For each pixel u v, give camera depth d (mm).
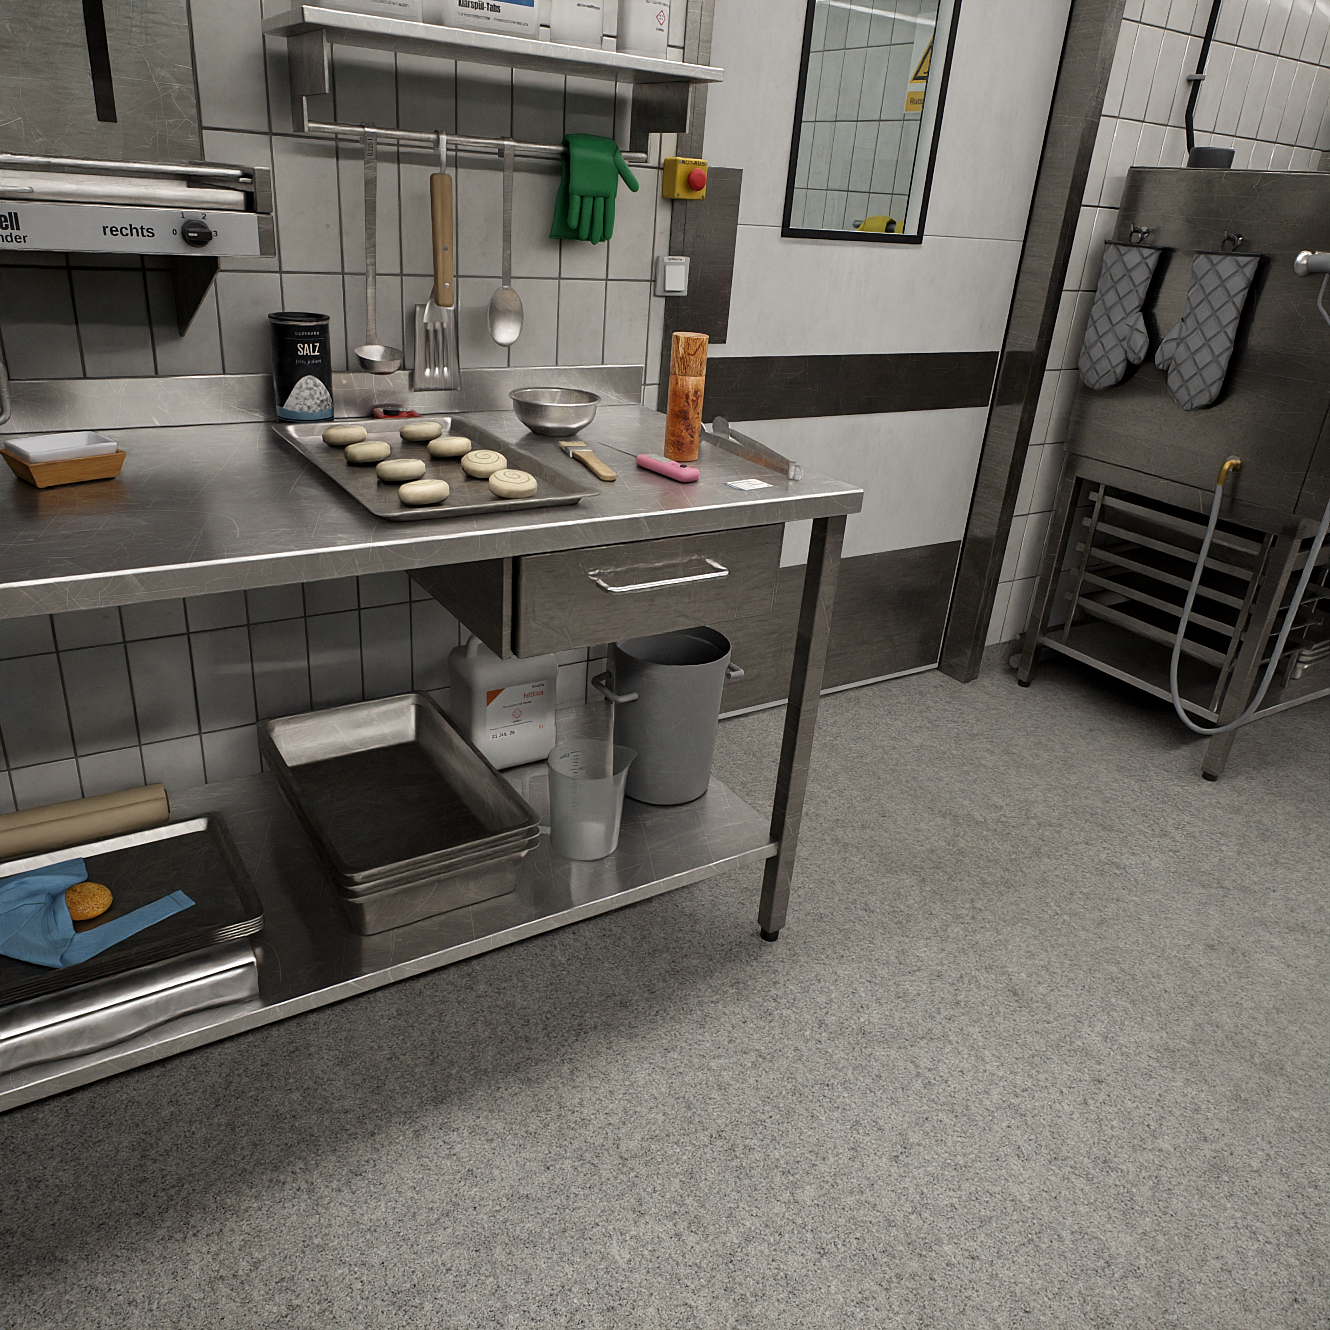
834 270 2451
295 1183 1466
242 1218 1412
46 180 1129
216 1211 1419
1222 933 2136
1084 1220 1500
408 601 2087
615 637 1511
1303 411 2374
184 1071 1631
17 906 1560
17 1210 1400
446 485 1394
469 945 1611
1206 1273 1437
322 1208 1434
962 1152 1594
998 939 2068
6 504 1281
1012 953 2032
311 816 1637
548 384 2032
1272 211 2361
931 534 2992
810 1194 1508
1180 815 2554
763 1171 1538
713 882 2174
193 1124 1543
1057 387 2889
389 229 1794
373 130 1646
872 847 2334
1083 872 2302
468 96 1779
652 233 2059
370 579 2023
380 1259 1373
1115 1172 1580
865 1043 1787
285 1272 1348
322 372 1707
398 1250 1386
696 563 1538
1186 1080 1760
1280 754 2893
